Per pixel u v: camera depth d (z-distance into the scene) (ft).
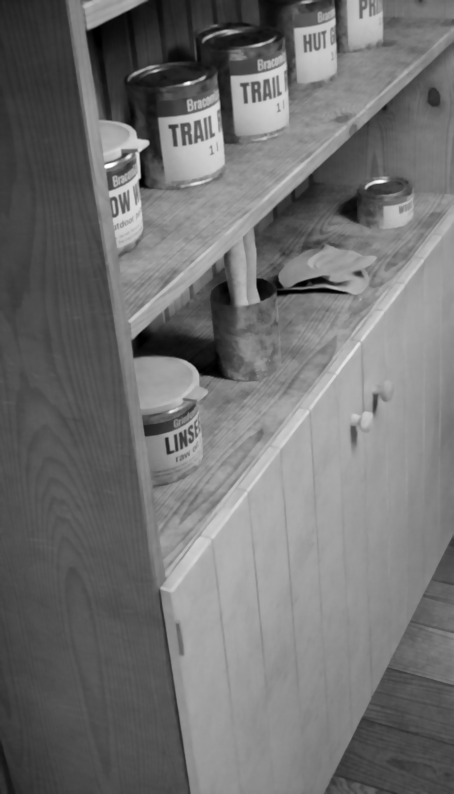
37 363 3.928
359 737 6.960
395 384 6.317
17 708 5.071
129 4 3.443
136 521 4.111
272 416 5.160
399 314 6.171
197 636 4.499
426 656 7.479
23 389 4.023
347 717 6.545
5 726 5.189
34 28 3.255
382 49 6.181
